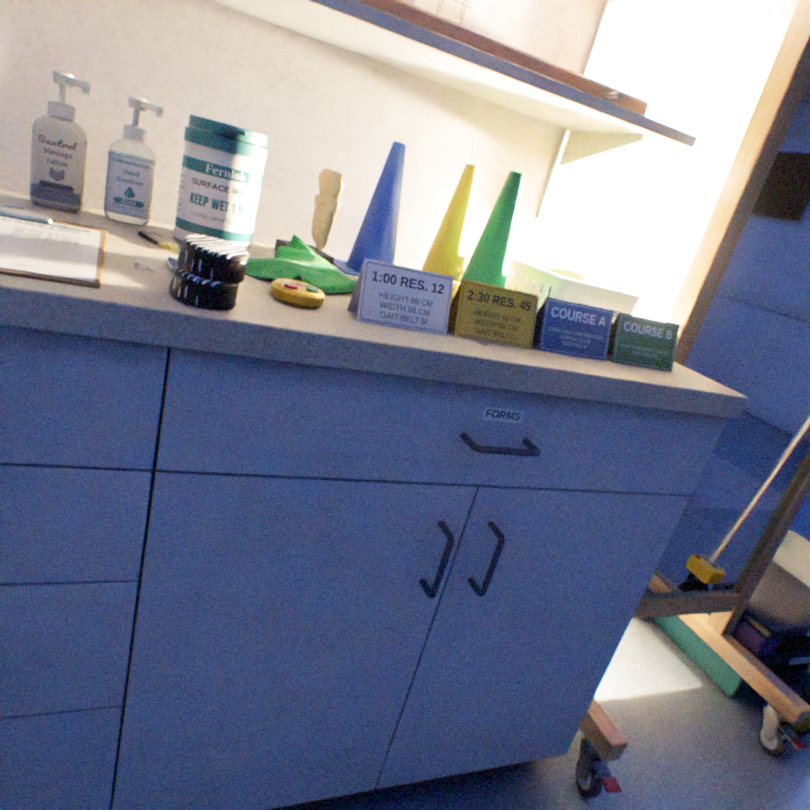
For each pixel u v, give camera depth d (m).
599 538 0.977
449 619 0.932
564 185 1.296
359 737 0.974
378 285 0.752
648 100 1.282
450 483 0.820
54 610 0.693
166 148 1.012
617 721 1.482
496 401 0.789
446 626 0.936
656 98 1.287
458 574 0.898
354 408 0.720
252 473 0.708
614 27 1.192
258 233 1.119
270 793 0.955
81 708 0.762
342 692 0.916
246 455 0.696
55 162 0.887
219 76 0.996
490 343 0.822
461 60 0.874
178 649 0.776
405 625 0.904
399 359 0.696
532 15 1.128
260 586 0.780
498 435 0.814
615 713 1.505
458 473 0.817
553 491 0.895
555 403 0.826
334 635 0.862
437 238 1.144
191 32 0.958
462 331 0.808
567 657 1.083
